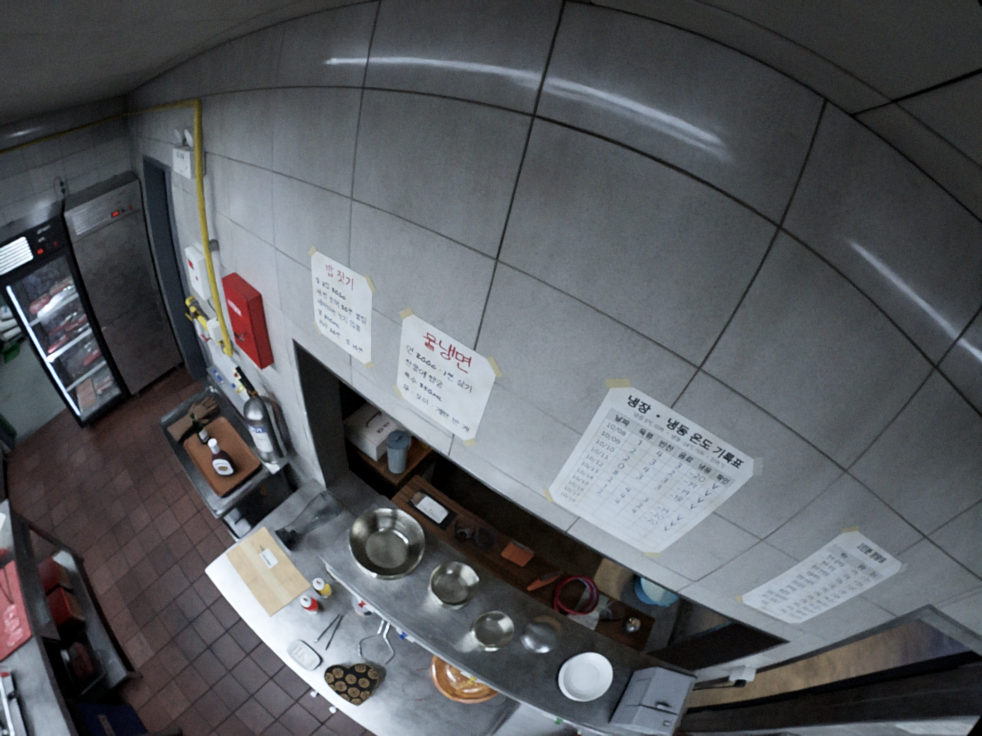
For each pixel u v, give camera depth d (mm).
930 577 230
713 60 231
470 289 555
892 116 112
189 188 1033
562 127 365
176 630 1276
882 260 212
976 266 125
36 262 1065
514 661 760
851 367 283
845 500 335
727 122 262
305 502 1457
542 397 581
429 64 395
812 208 249
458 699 897
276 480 1875
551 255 458
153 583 1426
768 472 409
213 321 1301
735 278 341
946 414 191
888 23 51
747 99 235
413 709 901
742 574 509
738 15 139
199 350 2682
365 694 868
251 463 1597
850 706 498
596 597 1362
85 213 1285
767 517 435
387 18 374
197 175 823
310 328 889
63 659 628
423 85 418
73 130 1098
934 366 196
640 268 402
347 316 766
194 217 1103
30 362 2019
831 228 243
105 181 1573
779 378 353
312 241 716
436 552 974
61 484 1482
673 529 556
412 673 1019
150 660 1028
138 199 1660
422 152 478
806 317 304
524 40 322
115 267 1721
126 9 150
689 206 335
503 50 341
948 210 131
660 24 236
